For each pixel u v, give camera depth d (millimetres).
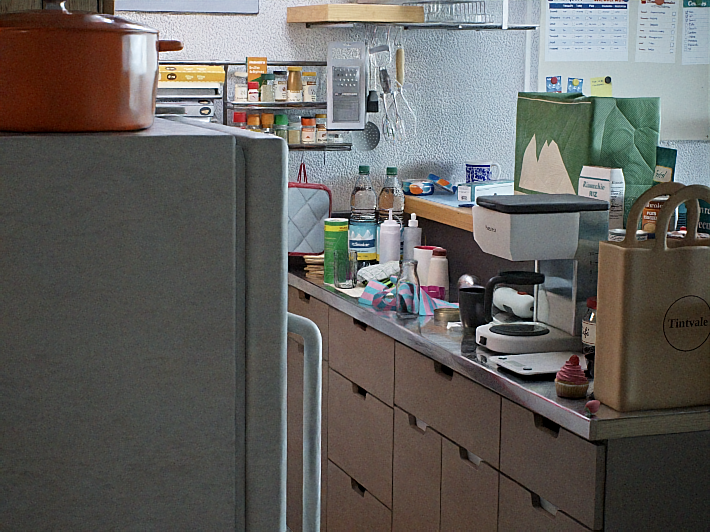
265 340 1677
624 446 2623
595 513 2625
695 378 2692
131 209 1603
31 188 1563
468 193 4221
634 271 2614
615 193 3342
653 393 2666
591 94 4669
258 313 1670
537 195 3236
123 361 1625
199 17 4220
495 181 4335
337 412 3966
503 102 4580
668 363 2666
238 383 1687
